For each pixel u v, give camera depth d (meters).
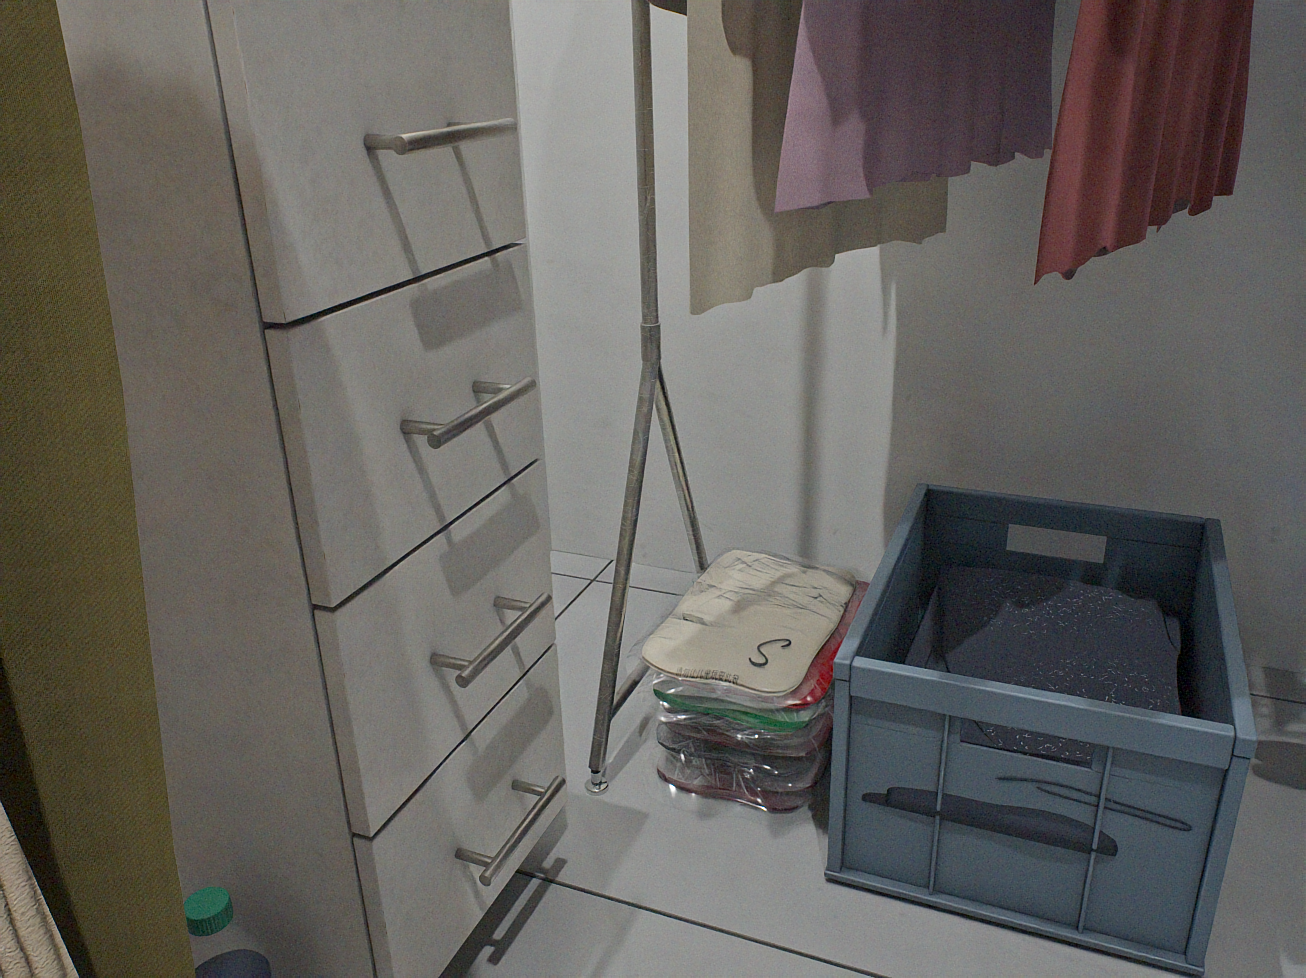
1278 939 0.980
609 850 1.113
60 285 0.205
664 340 1.549
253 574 0.717
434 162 0.746
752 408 1.536
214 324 0.647
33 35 0.195
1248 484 1.315
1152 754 0.875
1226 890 1.037
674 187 1.458
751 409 1.537
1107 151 0.766
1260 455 1.297
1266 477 1.304
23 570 0.217
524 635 0.963
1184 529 1.212
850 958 0.974
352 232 0.674
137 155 0.622
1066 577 1.287
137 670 0.227
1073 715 0.889
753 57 0.860
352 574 0.718
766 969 0.966
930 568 1.351
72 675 0.224
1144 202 0.864
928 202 1.200
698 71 0.821
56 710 0.225
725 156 0.863
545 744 1.033
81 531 0.217
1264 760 1.217
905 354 1.420
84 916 0.237
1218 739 0.848
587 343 1.601
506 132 0.747
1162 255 1.258
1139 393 1.325
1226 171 1.119
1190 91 0.929
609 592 1.631
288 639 0.728
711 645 1.159
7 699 0.222
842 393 1.475
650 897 1.051
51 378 0.209
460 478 0.829
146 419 0.701
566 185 1.518
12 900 0.186
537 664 0.996
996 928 1.002
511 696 0.955
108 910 0.238
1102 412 1.350
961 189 1.316
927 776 0.981
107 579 0.221
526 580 0.954
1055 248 0.754
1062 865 0.961
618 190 1.491
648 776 1.223
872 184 0.881
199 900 0.791
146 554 0.753
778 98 0.907
